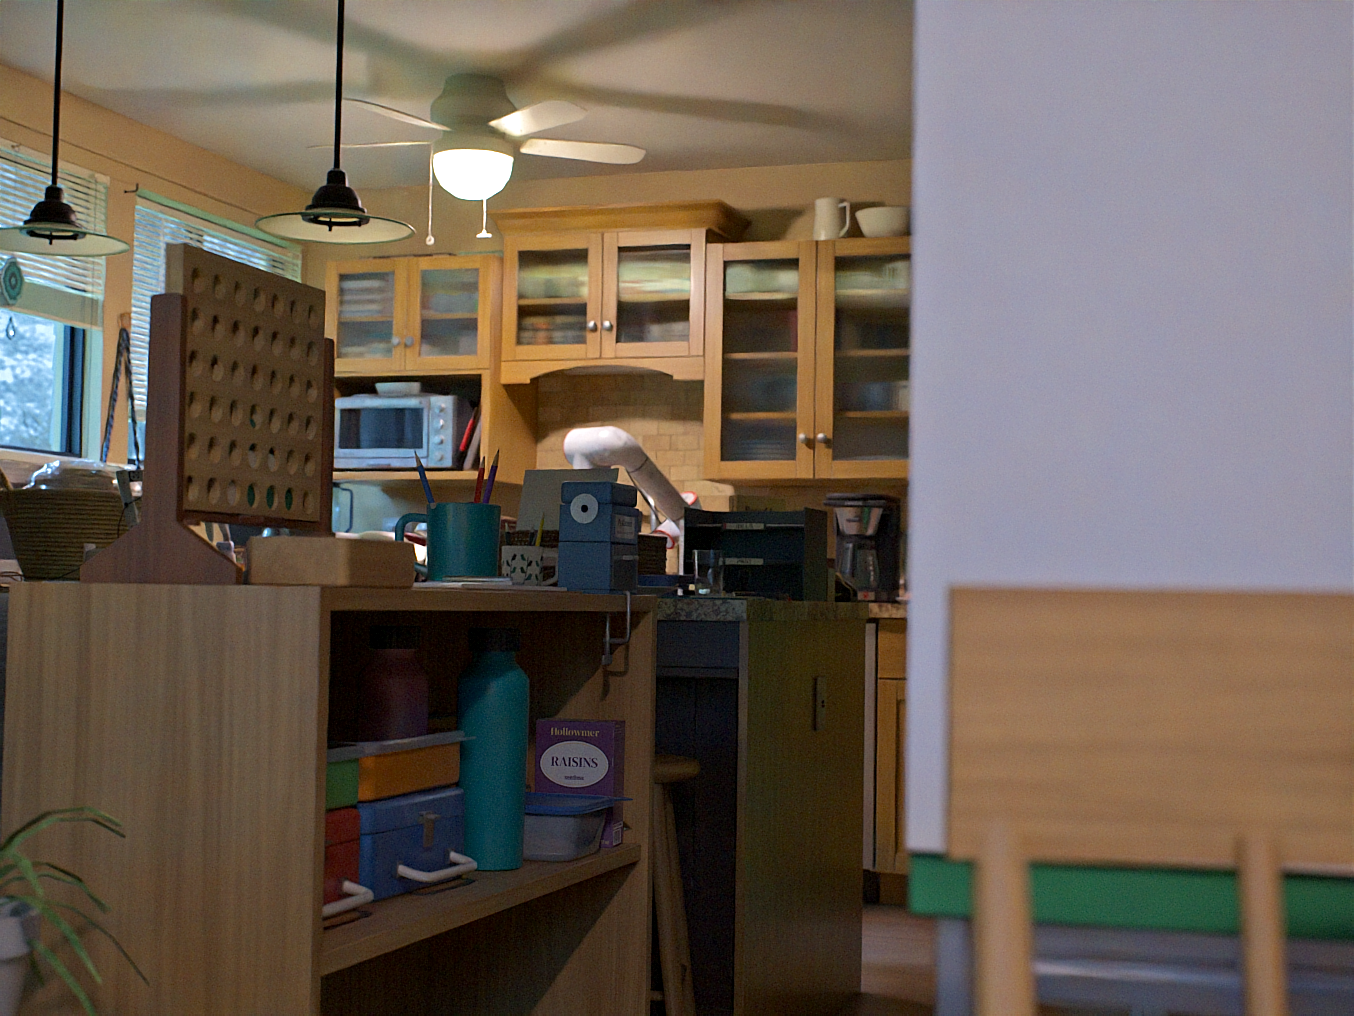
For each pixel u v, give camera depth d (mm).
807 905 4121
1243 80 793
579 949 2218
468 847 1959
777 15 5061
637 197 6951
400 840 1778
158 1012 1494
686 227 6528
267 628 1483
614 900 2209
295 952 1461
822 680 4211
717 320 6463
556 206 7045
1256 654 636
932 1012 4394
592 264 6611
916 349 827
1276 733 634
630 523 2146
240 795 1483
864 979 4768
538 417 7014
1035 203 815
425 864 1824
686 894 4010
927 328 826
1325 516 774
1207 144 796
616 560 2174
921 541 822
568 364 6621
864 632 4647
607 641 2126
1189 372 793
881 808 5935
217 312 1621
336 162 4581
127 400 6224
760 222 6804
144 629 1516
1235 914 782
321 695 1473
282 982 1463
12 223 5686
